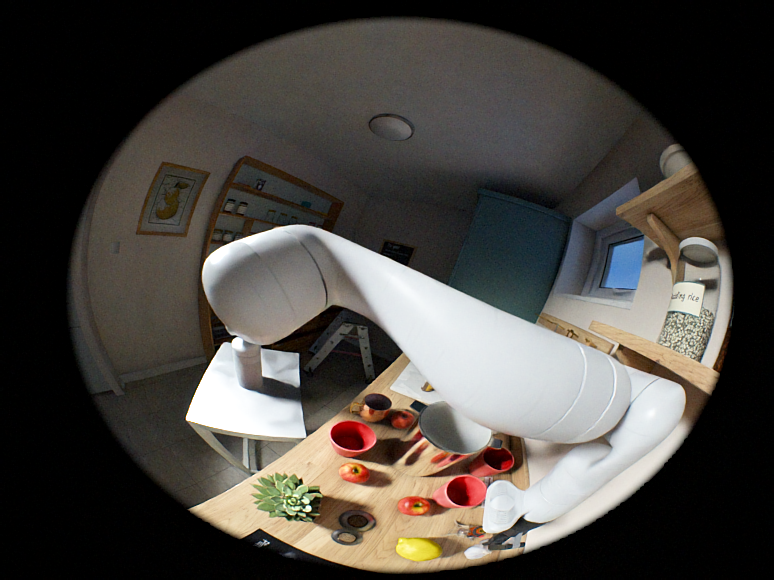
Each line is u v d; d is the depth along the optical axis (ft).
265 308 0.282
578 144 1.058
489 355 0.209
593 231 2.181
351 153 3.735
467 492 0.615
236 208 3.074
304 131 2.546
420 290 0.310
